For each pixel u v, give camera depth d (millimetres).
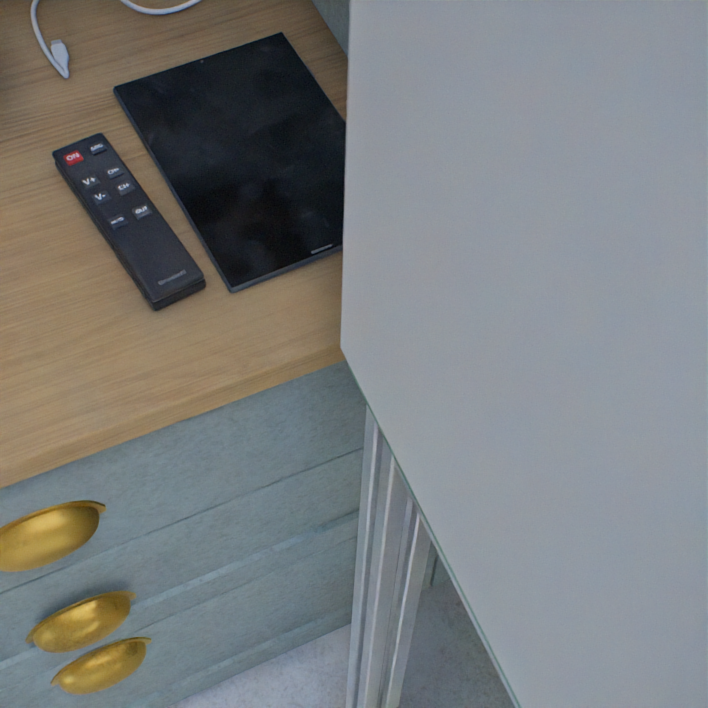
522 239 402
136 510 965
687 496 350
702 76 276
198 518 1029
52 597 1042
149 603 1134
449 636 1532
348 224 605
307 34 1057
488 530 548
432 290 510
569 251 370
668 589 384
